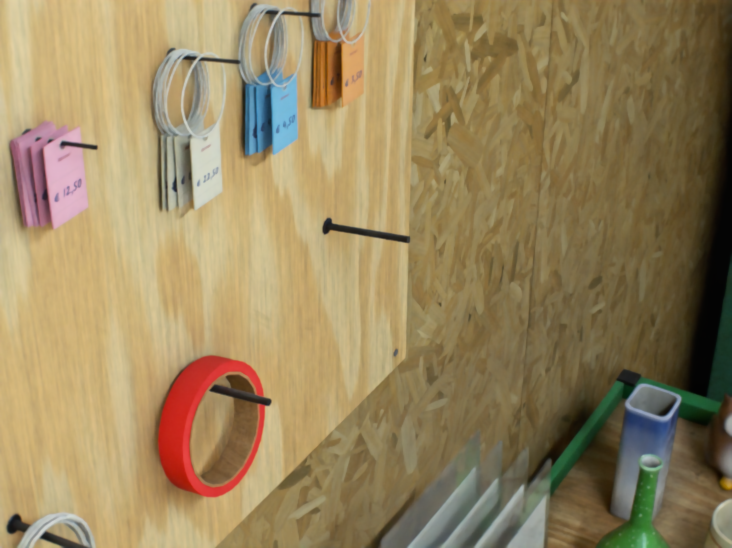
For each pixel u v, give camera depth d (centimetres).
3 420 76.9
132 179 81.3
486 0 120.4
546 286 156.2
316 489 118.5
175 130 81.6
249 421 96.3
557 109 143.4
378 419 125.7
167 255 86.8
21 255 74.4
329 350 110.4
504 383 153.1
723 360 215.6
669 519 160.0
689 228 208.2
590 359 180.4
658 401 155.8
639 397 156.2
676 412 152.9
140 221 83.2
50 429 81.1
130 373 86.9
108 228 80.6
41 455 81.0
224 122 88.1
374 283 114.1
